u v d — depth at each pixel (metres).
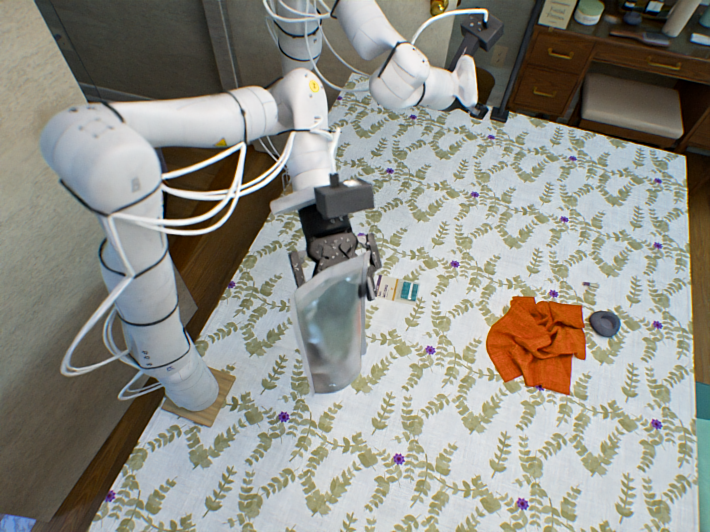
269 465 1.026
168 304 0.703
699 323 2.057
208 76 2.337
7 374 1.182
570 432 1.086
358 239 0.743
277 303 1.237
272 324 1.205
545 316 1.197
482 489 1.015
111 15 2.198
